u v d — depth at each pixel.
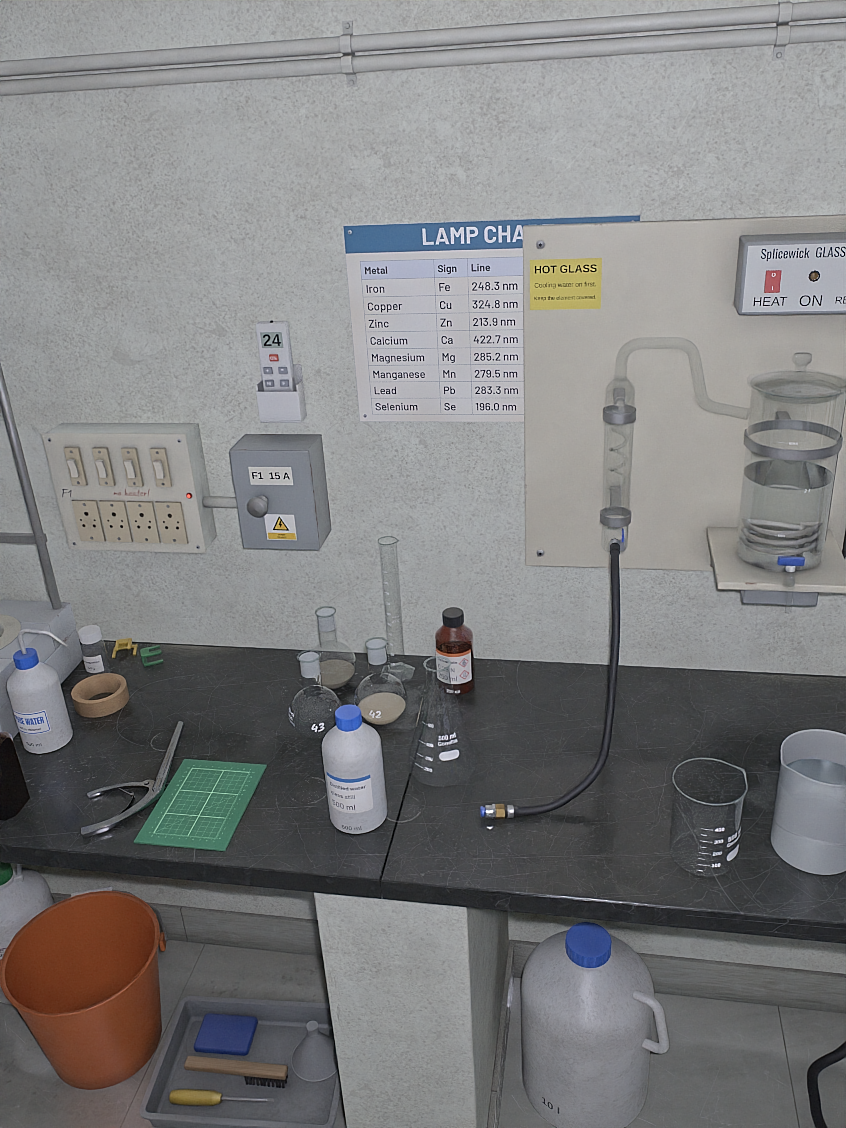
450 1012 1.378
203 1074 1.868
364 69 1.291
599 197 1.328
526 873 1.238
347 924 1.335
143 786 1.419
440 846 1.290
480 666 1.673
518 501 1.553
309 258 1.437
